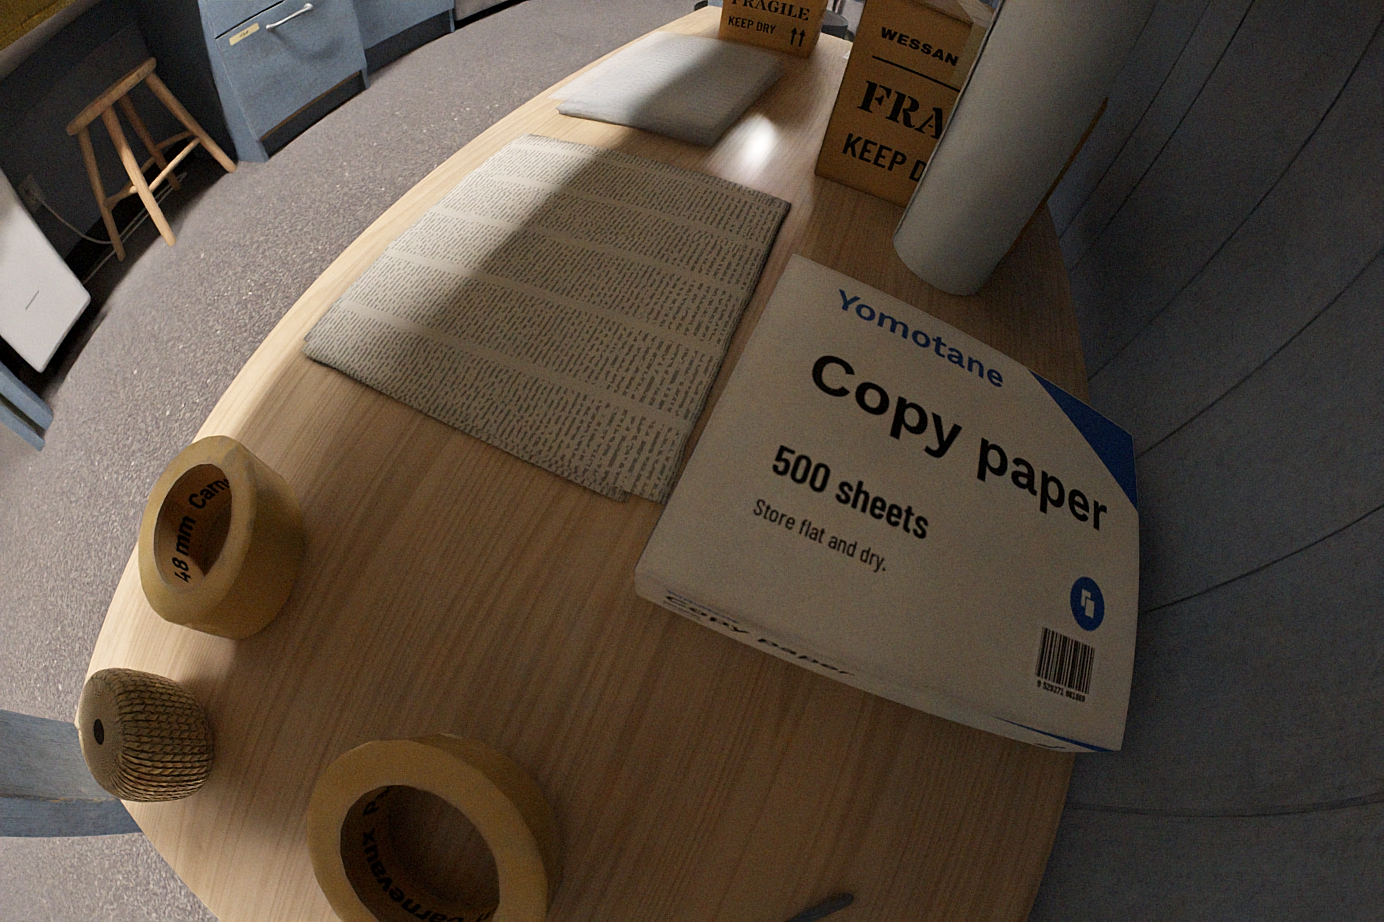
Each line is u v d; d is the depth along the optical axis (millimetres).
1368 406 92
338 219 743
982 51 229
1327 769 61
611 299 318
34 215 379
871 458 231
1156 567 255
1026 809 199
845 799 202
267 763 167
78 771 96
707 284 334
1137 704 220
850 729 220
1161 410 294
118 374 533
